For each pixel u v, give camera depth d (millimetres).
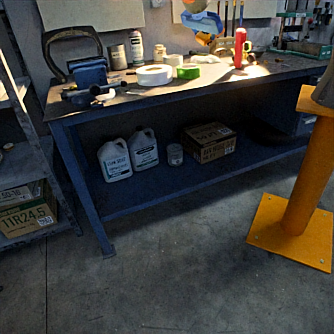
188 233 1346
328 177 988
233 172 1448
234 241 1275
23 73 1159
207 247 1257
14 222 1184
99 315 989
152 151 1479
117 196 1329
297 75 1103
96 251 1277
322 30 1875
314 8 1669
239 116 2027
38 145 973
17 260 1241
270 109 1495
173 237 1329
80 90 673
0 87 880
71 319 977
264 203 1476
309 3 1672
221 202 1533
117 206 1262
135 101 807
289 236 1252
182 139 1663
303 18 1341
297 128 1345
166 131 1799
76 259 1238
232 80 928
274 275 1089
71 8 1088
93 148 1619
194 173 1458
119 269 1178
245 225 1360
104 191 1371
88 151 1615
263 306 975
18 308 1019
